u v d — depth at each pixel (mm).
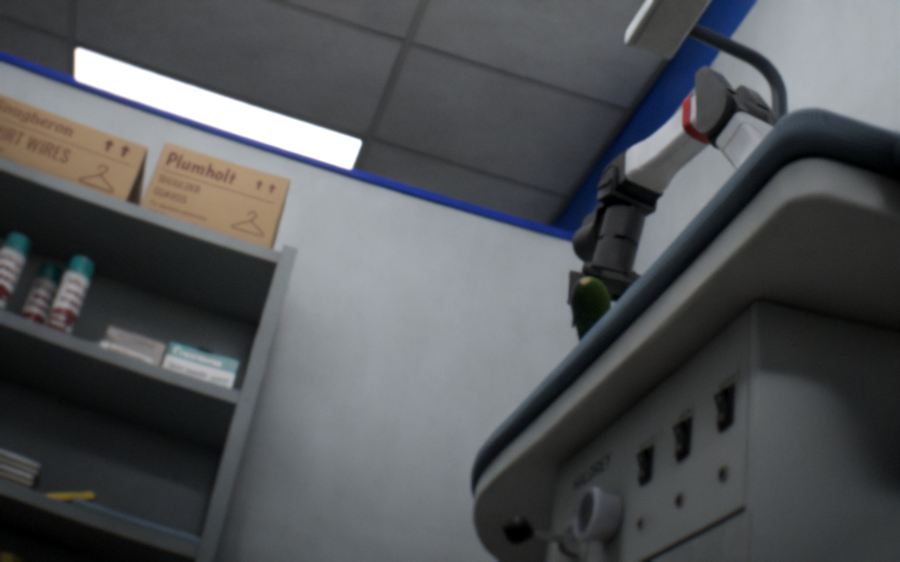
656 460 952
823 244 813
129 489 2405
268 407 2679
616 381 1024
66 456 2402
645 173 1519
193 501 2442
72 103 3075
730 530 760
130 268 2674
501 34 3675
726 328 915
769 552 724
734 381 861
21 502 1949
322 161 3224
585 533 968
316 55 3880
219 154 3136
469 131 4078
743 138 1309
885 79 2155
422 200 3261
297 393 2732
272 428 2643
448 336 2987
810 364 848
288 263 2526
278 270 2505
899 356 879
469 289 3109
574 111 3916
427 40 3745
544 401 1179
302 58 3903
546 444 1166
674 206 3137
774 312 873
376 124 4117
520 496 1312
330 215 3126
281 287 2479
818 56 2514
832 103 2361
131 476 2429
